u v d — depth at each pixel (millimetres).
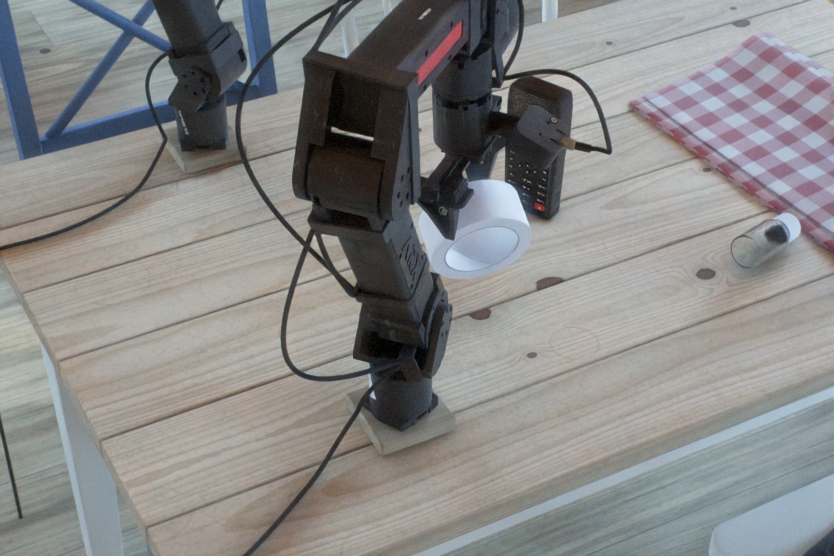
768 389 1545
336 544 1378
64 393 1948
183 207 1775
